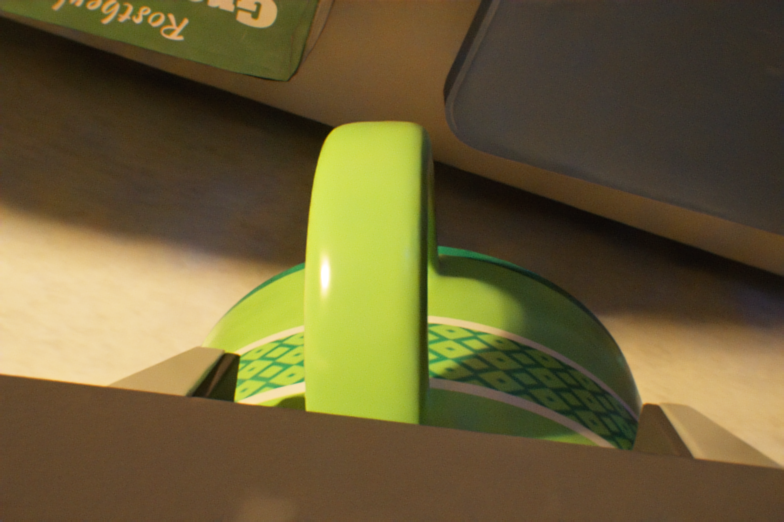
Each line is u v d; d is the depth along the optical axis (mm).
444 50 490
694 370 487
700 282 550
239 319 187
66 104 495
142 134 496
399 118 521
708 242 547
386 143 133
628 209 540
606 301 508
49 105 490
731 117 412
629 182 442
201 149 501
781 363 514
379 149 132
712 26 386
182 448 51
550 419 139
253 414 56
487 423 132
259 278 441
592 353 175
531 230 537
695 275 553
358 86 511
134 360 383
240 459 50
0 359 364
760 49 389
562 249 532
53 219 429
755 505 52
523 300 181
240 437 53
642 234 570
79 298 399
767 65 394
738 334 522
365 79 508
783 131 413
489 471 52
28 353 370
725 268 569
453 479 51
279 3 402
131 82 528
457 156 532
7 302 386
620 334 491
